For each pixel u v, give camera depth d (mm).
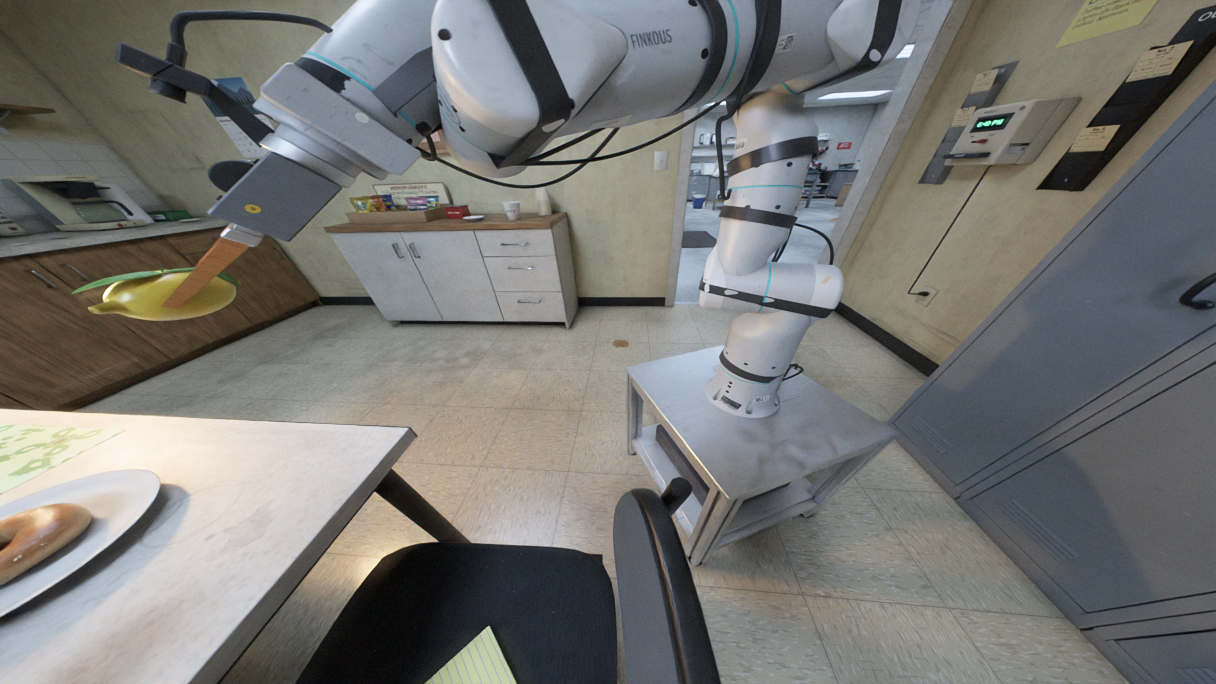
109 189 1697
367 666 389
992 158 1061
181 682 226
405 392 1448
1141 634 565
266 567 291
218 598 271
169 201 2021
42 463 411
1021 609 684
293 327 2137
